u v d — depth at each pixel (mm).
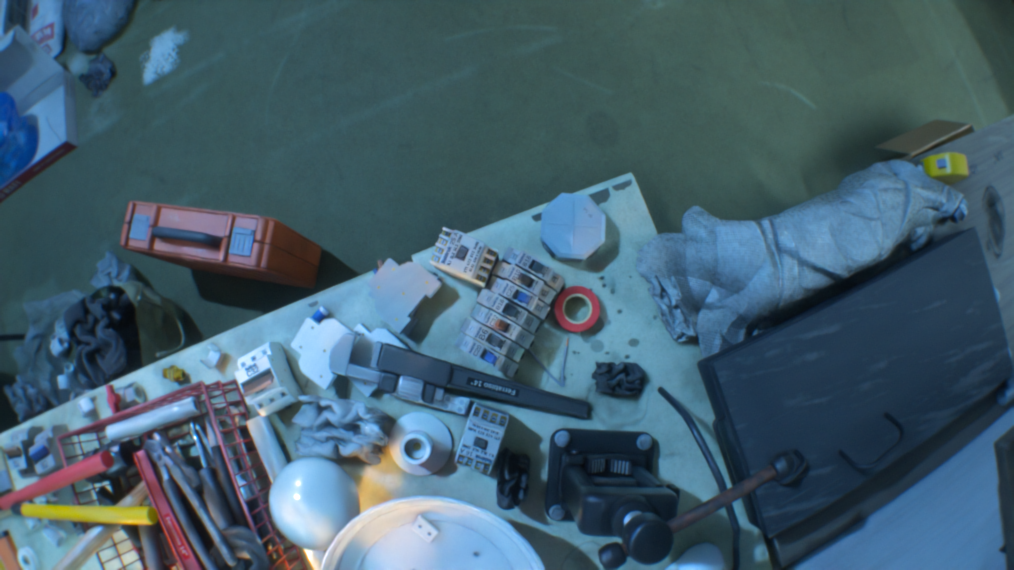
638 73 1803
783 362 737
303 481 674
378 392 804
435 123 1774
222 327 1699
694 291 809
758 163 1780
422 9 1816
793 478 699
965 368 741
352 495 704
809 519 792
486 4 1821
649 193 1762
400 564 696
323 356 773
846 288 827
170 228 1262
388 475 792
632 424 805
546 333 816
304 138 1764
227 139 1761
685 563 745
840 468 724
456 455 796
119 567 761
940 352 743
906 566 607
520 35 1810
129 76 1784
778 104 1804
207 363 779
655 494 584
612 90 1795
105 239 1720
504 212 1749
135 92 1777
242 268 1339
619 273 826
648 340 817
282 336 809
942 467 800
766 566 784
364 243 1733
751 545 787
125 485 760
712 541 788
